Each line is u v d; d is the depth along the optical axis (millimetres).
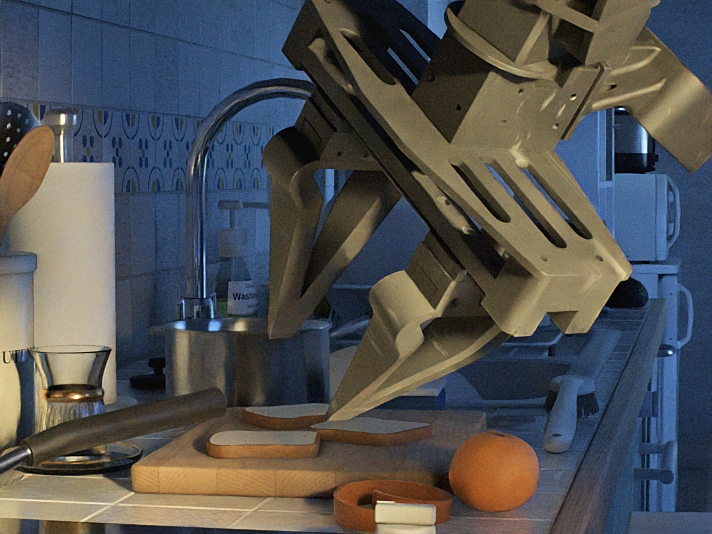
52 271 1606
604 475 1330
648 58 599
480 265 540
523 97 559
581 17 527
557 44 554
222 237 2135
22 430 1422
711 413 6713
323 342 1635
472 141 561
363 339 585
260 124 2760
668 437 5477
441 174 541
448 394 1768
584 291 536
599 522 1271
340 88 591
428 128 562
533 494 1242
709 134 610
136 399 1777
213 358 1590
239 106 1976
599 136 4966
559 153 4608
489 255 546
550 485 1279
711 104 598
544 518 1154
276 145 604
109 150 2058
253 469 1235
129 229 2133
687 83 590
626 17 541
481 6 545
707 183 6671
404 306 556
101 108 2037
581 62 568
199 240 1992
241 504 1208
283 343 1594
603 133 4964
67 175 1603
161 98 2252
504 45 543
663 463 2591
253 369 1587
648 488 3128
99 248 1625
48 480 1300
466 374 2146
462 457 1170
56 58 1885
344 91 591
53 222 1604
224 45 2541
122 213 2107
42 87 1847
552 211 554
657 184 5458
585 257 539
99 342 1629
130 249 2141
